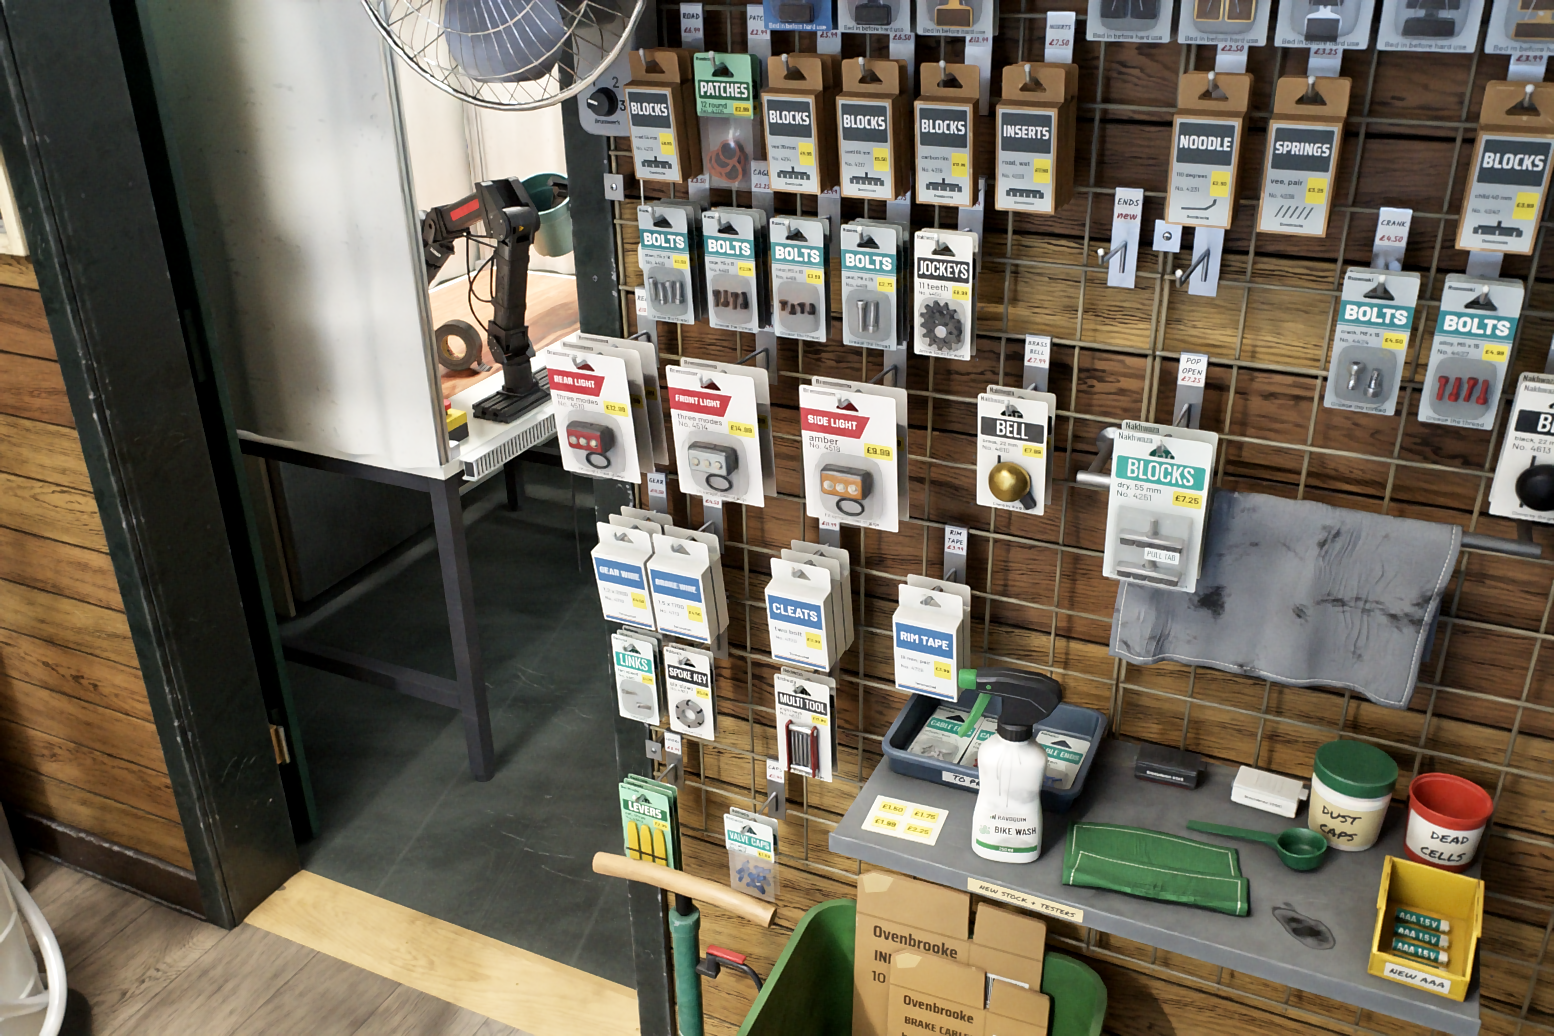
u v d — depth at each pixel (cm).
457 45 120.8
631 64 130.1
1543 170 99.8
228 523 243.9
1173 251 123.3
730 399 135.1
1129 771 141.6
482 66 121.1
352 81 224.5
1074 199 129.0
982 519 147.6
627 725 182.4
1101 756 144.1
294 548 348.0
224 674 237.5
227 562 233.6
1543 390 106.9
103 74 195.7
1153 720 148.6
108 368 205.1
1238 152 108.5
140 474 213.8
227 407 231.7
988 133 130.0
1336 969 115.9
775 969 158.4
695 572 150.6
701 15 133.4
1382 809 127.3
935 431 145.8
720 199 145.6
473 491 427.3
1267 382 128.2
